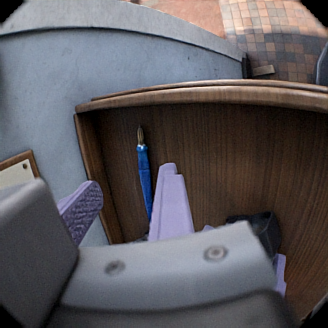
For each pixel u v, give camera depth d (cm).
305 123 11.4
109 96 24.5
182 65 45.1
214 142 17.4
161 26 35.6
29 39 17.3
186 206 7.6
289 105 9.2
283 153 13.5
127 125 24.2
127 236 36.1
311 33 55.4
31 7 14.6
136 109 22.2
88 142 28.0
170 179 10.8
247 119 14.6
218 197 19.3
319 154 11.3
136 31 31.1
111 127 26.5
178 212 7.3
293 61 70.7
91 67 26.8
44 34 18.8
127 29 29.2
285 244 15.6
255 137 14.7
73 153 27.6
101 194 15.7
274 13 63.3
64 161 26.6
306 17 52.0
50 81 22.2
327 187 11.4
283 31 65.9
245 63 80.4
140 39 33.1
